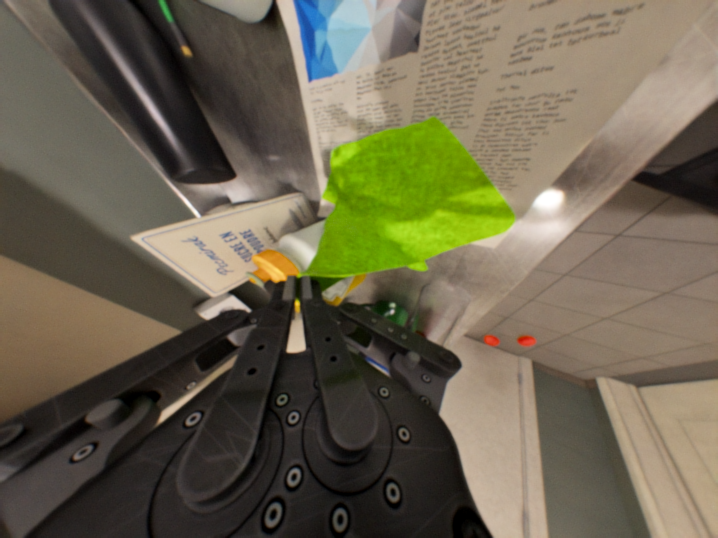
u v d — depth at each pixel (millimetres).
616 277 783
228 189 357
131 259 311
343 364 55
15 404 272
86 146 238
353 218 213
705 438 814
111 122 241
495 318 1340
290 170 231
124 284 316
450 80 108
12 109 195
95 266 283
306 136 185
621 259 732
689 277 669
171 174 204
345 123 156
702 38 68
